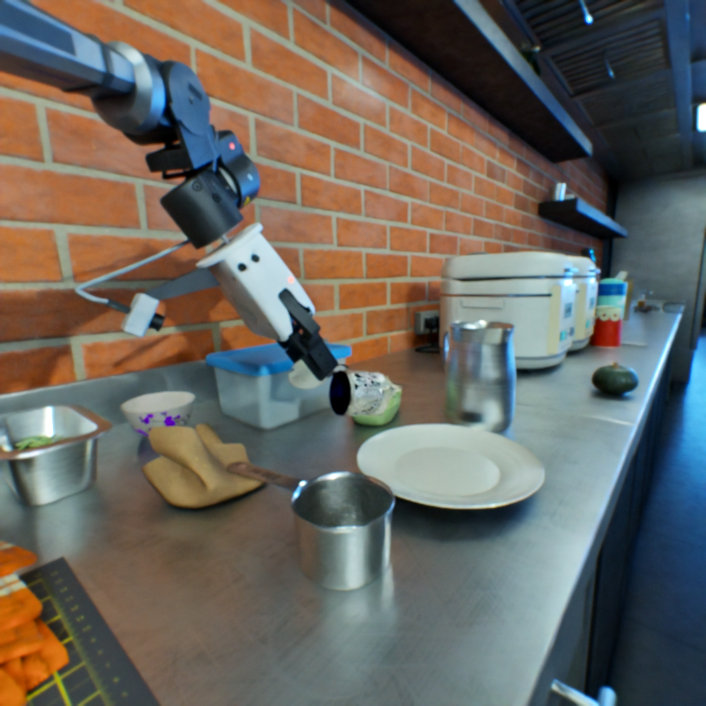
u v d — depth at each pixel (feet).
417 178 3.969
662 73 5.981
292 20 2.656
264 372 1.808
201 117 1.083
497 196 5.535
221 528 1.158
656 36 5.142
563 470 1.463
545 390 2.505
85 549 1.078
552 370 3.040
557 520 1.162
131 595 0.914
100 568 1.004
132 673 0.721
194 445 1.223
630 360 3.341
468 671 0.720
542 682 0.726
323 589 0.920
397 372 3.082
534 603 0.868
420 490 1.294
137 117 0.928
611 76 5.937
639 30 4.995
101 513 1.248
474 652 0.757
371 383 1.484
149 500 1.318
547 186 7.231
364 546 0.898
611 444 1.680
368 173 3.388
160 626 0.829
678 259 12.037
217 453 1.361
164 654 0.766
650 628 4.131
